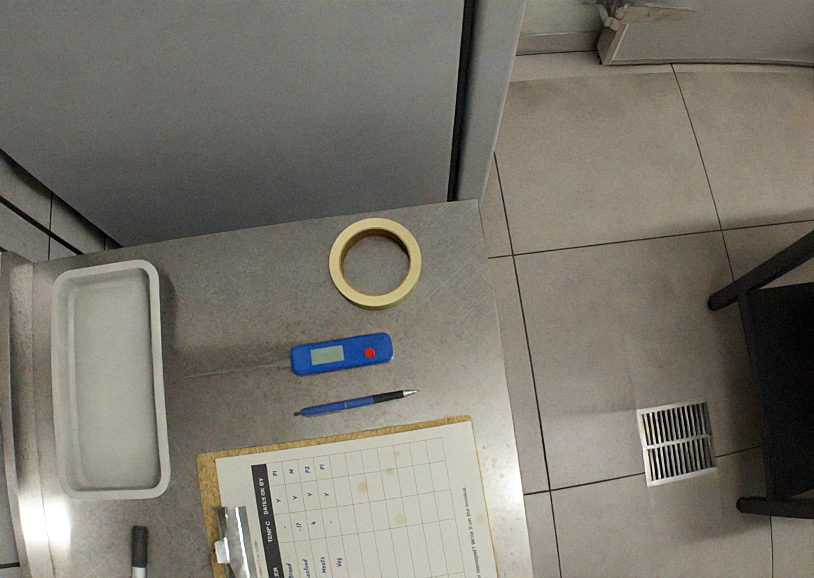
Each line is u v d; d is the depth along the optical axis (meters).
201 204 0.954
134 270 0.763
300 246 0.790
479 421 0.737
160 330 0.741
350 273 0.781
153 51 0.582
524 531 0.706
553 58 1.867
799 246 1.189
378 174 0.942
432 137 0.851
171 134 0.743
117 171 0.807
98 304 0.775
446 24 0.615
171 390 0.751
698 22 1.613
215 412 0.744
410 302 0.772
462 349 0.758
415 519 0.708
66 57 0.555
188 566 0.700
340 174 0.925
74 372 0.754
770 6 1.514
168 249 0.793
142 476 0.724
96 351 0.761
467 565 0.695
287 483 0.720
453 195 1.090
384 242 0.790
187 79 0.640
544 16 1.704
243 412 0.744
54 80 0.585
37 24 0.493
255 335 0.765
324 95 0.716
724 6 1.532
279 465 0.725
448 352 0.757
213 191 0.917
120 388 0.749
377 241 0.791
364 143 0.843
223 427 0.740
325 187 0.961
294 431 0.738
